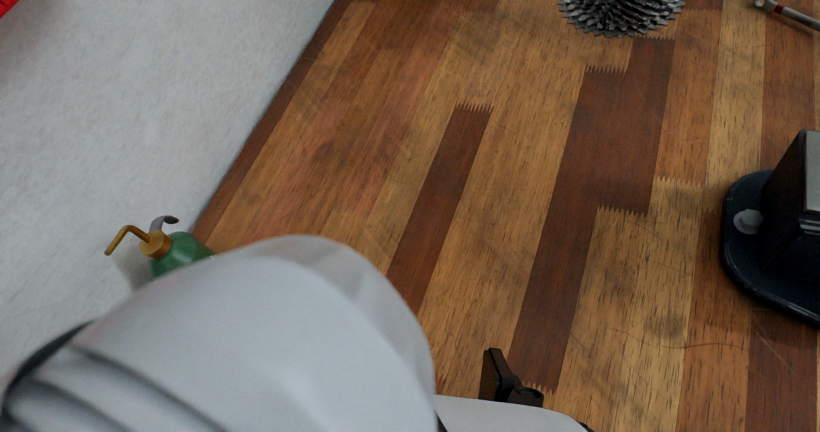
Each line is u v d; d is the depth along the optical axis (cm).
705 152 44.7
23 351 42.0
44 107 40.0
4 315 40.1
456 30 61.2
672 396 35.3
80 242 44.9
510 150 49.9
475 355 40.1
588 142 48.2
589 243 42.8
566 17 57.9
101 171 45.6
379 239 48.0
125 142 47.3
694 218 41.7
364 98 58.7
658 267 40.3
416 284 44.6
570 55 54.7
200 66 53.8
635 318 38.7
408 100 56.8
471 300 42.7
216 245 52.3
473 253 44.9
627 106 49.3
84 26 41.8
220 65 56.4
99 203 46.0
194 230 54.1
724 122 45.8
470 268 44.2
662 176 44.5
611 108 49.7
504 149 50.1
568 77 53.1
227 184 56.6
